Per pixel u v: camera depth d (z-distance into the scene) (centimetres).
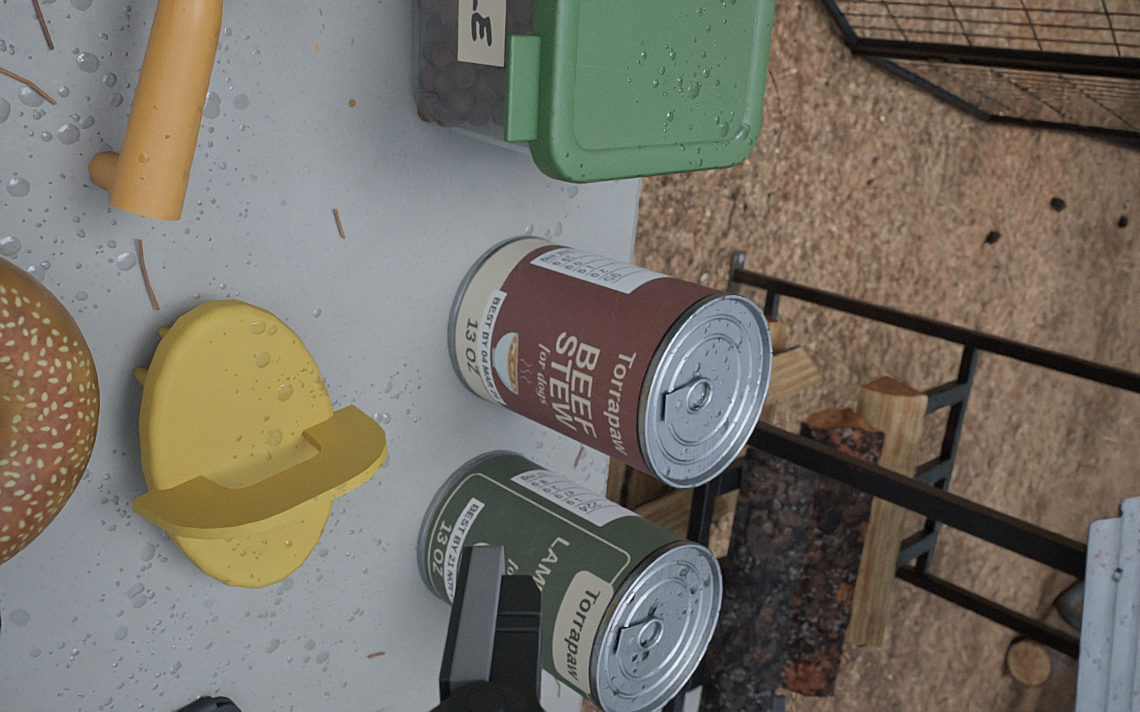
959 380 157.9
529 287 40.3
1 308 26.9
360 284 38.9
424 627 46.8
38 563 33.0
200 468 33.3
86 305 31.8
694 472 39.4
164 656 37.4
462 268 42.3
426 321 41.7
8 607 32.7
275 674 41.3
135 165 28.0
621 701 40.3
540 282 40.2
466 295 42.1
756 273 183.8
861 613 139.0
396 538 44.0
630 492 163.4
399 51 37.2
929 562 168.0
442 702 13.7
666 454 37.5
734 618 119.2
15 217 29.6
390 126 37.9
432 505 44.7
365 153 37.4
